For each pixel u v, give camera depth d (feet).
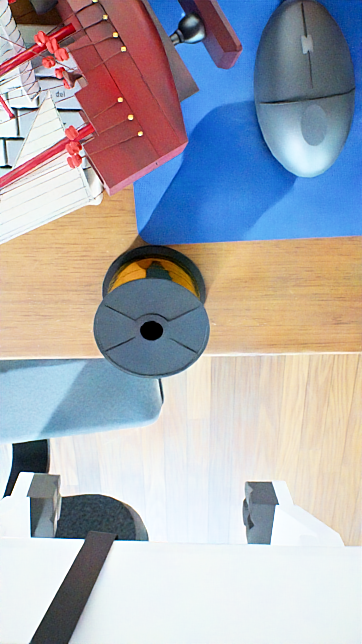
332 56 1.133
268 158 1.323
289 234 1.411
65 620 0.430
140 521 2.449
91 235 1.422
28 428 2.847
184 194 1.362
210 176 1.342
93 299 1.505
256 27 1.195
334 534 0.621
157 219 1.390
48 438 3.165
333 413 4.750
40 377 2.705
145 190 1.357
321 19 1.123
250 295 1.503
